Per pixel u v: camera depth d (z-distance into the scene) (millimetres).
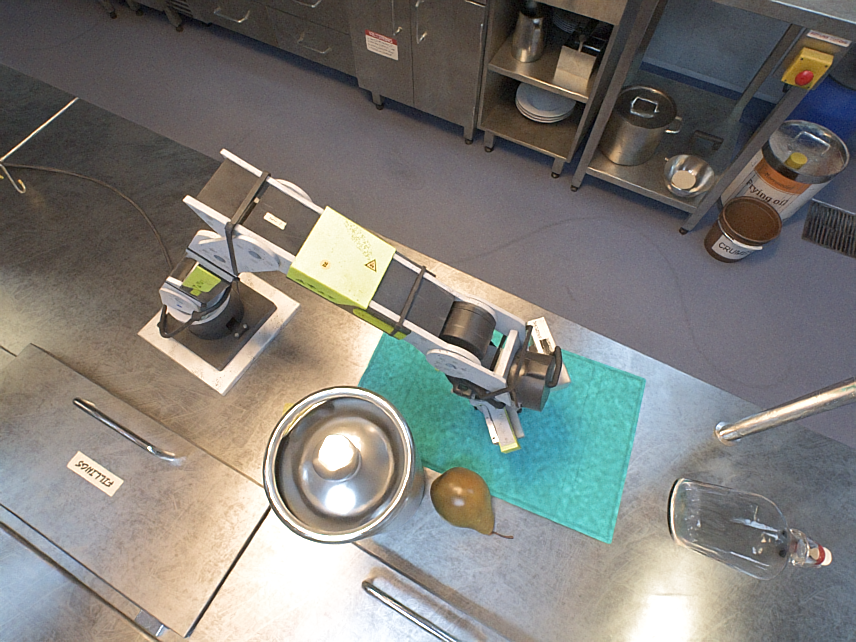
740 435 668
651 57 2209
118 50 2477
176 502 638
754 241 1713
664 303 1816
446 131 2214
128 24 2571
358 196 2049
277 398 735
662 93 1800
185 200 364
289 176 2100
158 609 584
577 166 2117
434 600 587
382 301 418
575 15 1797
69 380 713
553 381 493
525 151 2157
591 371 747
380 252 424
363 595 590
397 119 2249
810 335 1755
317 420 441
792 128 1755
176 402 733
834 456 693
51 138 976
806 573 628
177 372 754
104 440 674
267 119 2254
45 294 817
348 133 2211
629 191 2054
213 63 2429
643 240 1943
